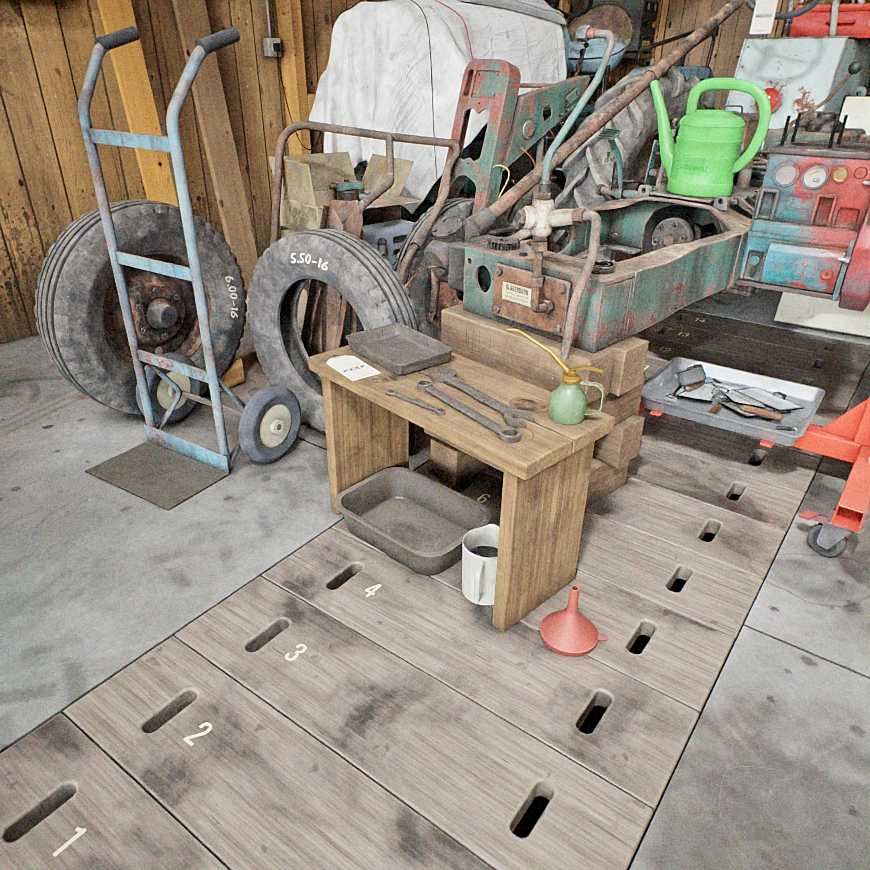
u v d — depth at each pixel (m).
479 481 2.113
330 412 1.790
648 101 2.873
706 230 2.338
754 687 1.433
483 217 2.062
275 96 3.800
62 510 1.950
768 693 1.421
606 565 1.770
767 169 1.779
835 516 1.759
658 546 1.843
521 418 1.470
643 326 1.822
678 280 1.846
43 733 1.317
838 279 1.738
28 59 2.808
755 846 1.147
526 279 1.766
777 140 2.668
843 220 1.732
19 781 1.232
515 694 1.407
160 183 3.225
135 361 2.142
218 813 1.182
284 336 2.444
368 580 1.706
